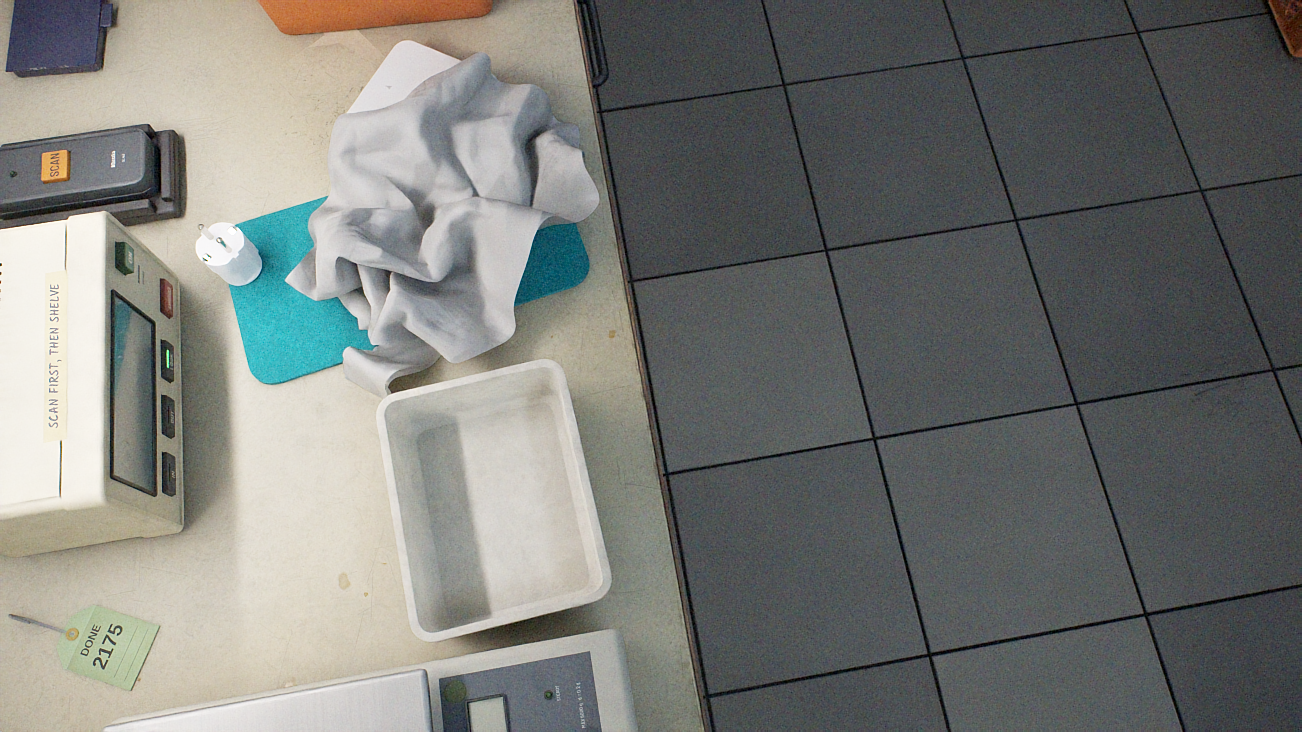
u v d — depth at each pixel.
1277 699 1.460
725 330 1.648
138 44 0.876
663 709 0.695
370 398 0.769
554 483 0.744
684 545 1.529
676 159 1.755
